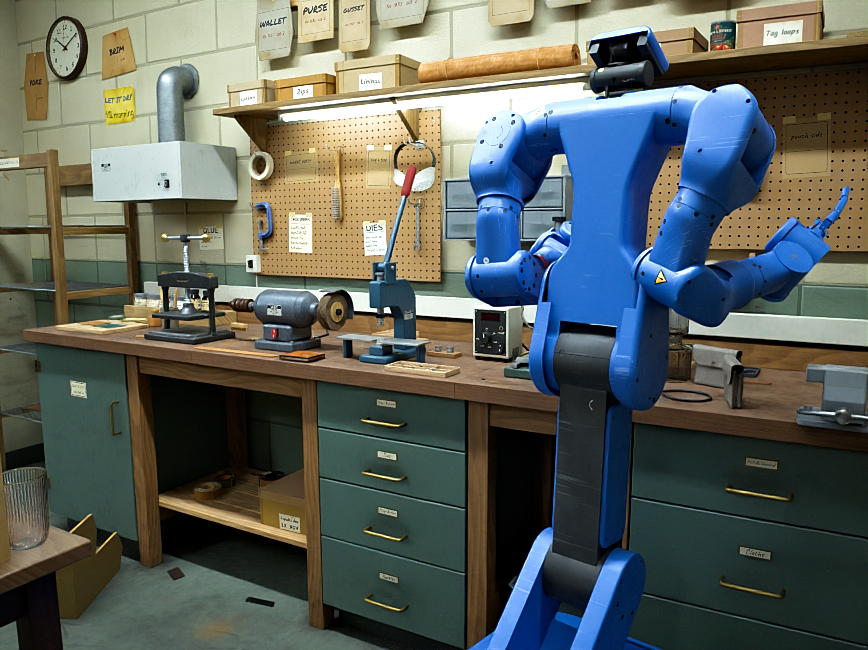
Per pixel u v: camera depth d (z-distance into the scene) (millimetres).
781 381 1887
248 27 2910
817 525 1526
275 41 2792
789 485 1546
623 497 1374
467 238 2428
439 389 1925
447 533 2010
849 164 1893
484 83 2186
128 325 2895
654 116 1243
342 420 2151
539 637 1409
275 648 2203
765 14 1796
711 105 1155
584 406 1329
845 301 1959
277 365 2209
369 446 2111
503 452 2163
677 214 1174
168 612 2408
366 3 2565
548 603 1423
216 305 3157
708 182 1144
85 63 3456
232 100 2740
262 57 2834
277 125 2861
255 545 2926
